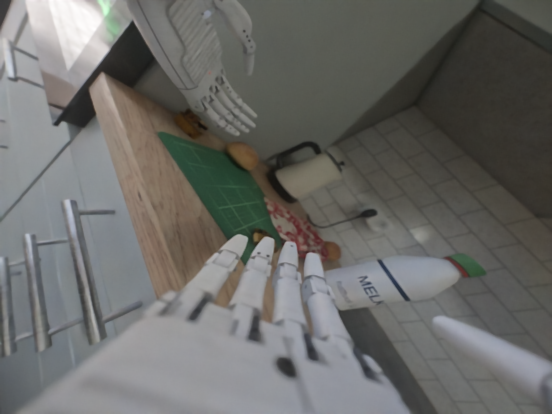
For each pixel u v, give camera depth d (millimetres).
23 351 329
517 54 301
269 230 324
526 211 472
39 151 349
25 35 439
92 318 156
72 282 263
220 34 219
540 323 451
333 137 627
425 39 335
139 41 208
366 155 639
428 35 329
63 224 287
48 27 292
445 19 307
